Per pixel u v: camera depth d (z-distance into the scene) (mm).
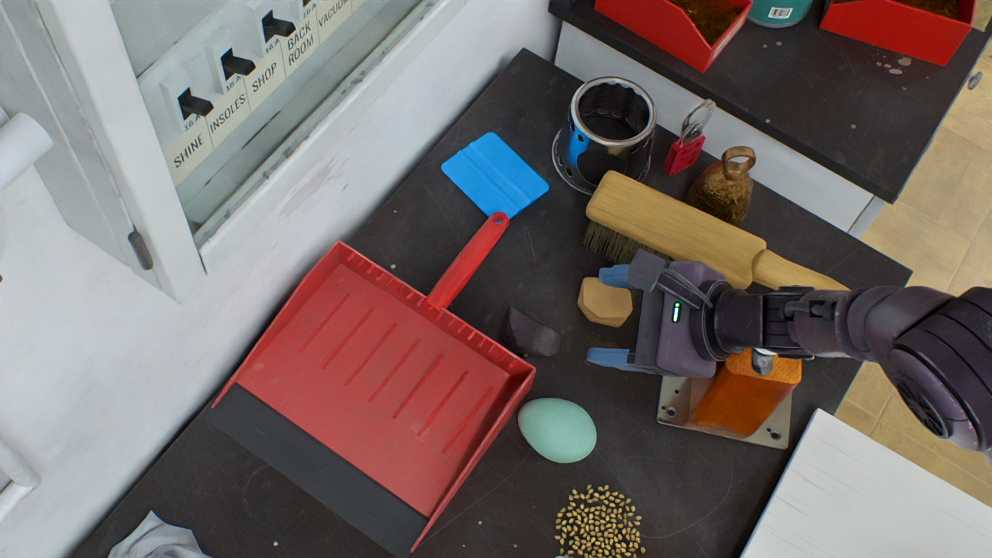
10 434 789
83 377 836
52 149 590
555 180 1190
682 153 1170
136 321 860
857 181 1231
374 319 1091
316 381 1054
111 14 467
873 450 1036
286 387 1049
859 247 1174
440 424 1042
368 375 1061
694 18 1283
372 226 1147
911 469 1030
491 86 1247
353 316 1091
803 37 1314
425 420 1042
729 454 1050
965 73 1303
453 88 1199
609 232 1143
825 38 1316
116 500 1021
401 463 1020
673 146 1158
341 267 1117
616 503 1019
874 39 1307
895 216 2221
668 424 1059
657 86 1346
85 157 564
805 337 737
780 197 1199
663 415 1062
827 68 1293
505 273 1130
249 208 688
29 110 561
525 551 992
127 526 979
